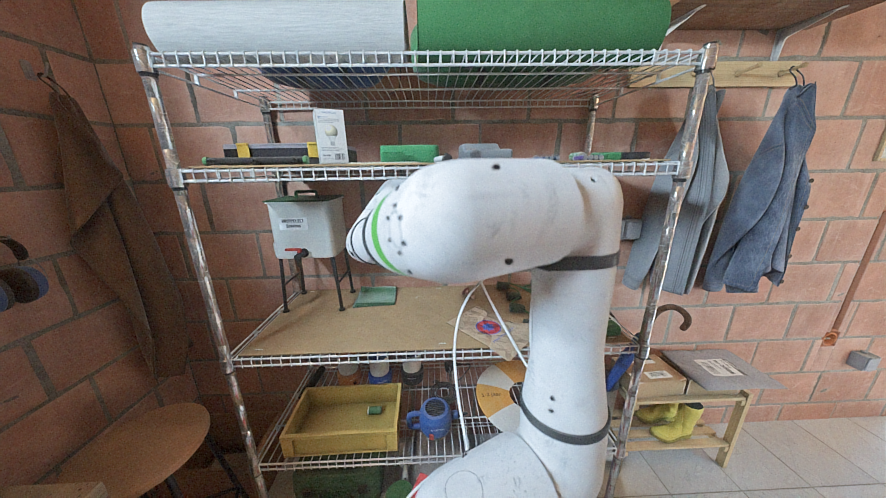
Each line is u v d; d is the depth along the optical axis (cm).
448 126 101.2
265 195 105.7
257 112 97.7
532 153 104.8
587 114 101.7
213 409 132.7
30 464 75.4
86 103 89.7
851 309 129.4
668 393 115.6
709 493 115.8
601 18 58.1
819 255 121.2
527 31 58.1
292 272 111.4
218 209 106.5
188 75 93.8
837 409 147.1
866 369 132.2
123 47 90.9
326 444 86.3
